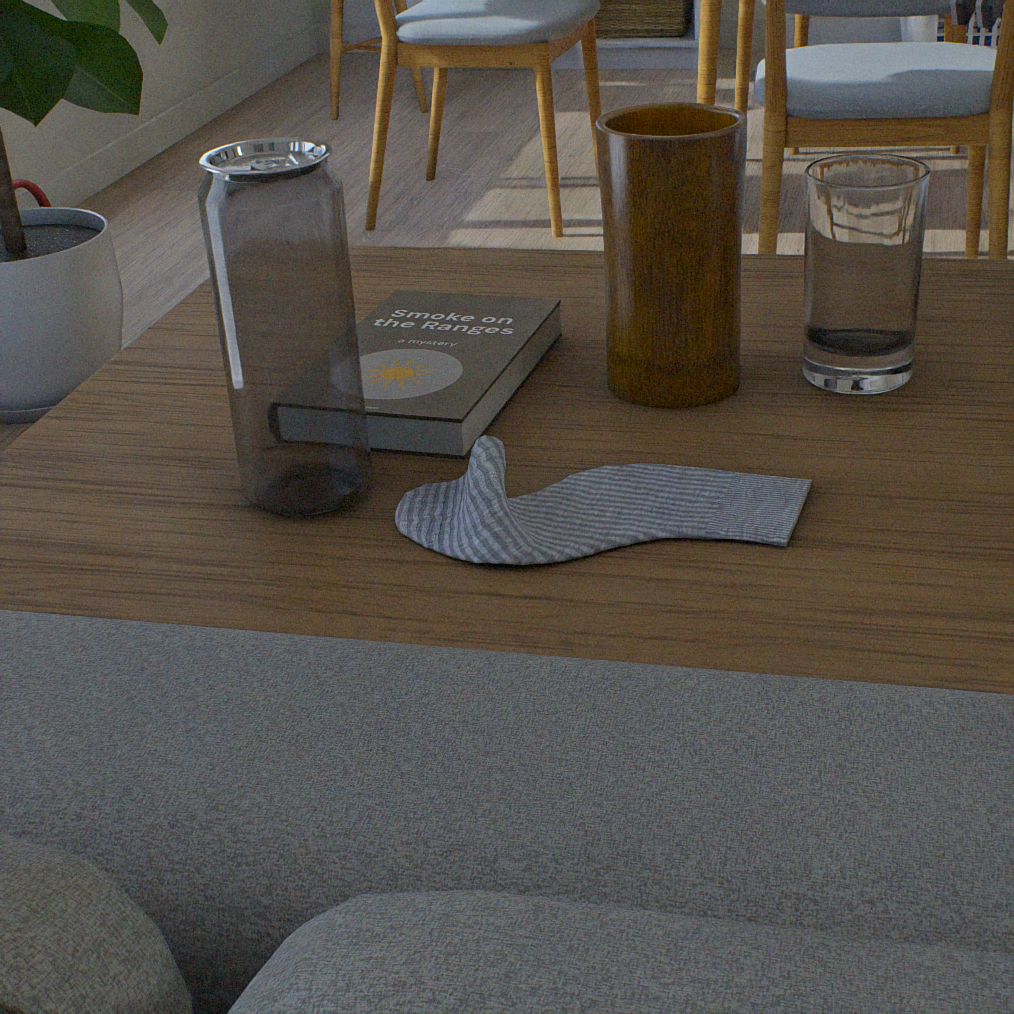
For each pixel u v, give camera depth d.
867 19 5.127
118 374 0.957
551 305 0.953
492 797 0.508
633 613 0.679
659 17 5.030
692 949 0.382
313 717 0.553
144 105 4.409
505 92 4.906
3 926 0.403
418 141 4.435
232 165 0.724
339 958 0.385
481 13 3.501
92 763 0.537
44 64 2.418
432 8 3.595
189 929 0.495
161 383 0.941
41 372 2.776
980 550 0.710
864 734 0.526
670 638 0.660
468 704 0.555
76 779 0.529
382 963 0.379
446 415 0.818
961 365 0.896
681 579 0.702
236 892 0.492
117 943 0.422
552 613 0.683
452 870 0.483
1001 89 2.645
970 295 0.993
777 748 0.522
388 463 0.825
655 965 0.375
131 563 0.745
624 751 0.525
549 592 0.699
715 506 0.752
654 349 0.852
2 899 0.413
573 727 0.539
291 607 0.700
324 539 0.755
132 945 0.426
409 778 0.519
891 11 2.609
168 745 0.543
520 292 1.045
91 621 0.625
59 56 2.425
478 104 4.786
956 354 0.910
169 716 0.559
